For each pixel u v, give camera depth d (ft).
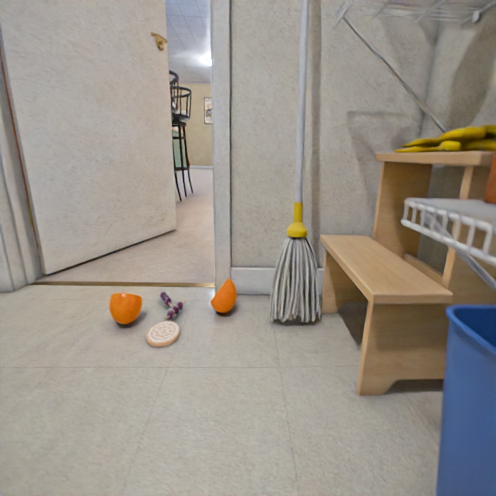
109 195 4.121
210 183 14.916
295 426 1.653
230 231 3.023
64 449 1.468
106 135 3.957
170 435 1.567
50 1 3.106
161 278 3.530
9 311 2.685
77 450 1.466
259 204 2.979
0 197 2.869
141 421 1.641
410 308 1.724
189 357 2.183
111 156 4.075
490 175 1.126
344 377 2.040
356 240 2.632
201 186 13.446
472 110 2.221
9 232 2.982
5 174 2.900
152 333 2.392
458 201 1.216
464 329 0.975
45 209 3.308
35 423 1.600
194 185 13.774
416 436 1.615
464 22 2.313
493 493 0.902
